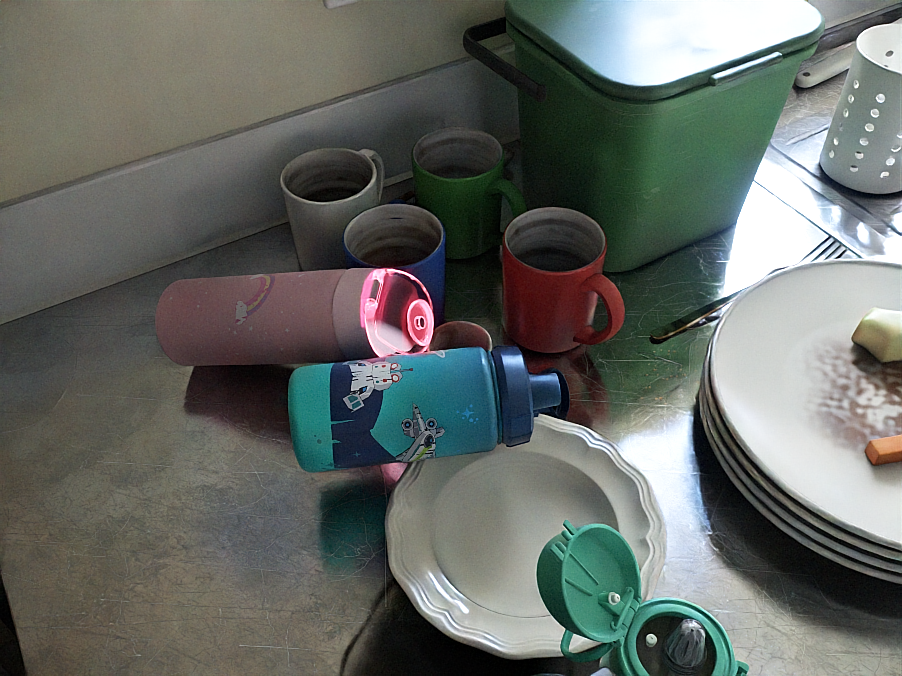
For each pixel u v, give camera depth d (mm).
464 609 543
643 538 569
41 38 641
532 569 584
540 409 636
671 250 805
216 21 700
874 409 621
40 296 769
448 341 682
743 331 661
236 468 653
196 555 604
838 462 590
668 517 618
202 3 685
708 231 817
